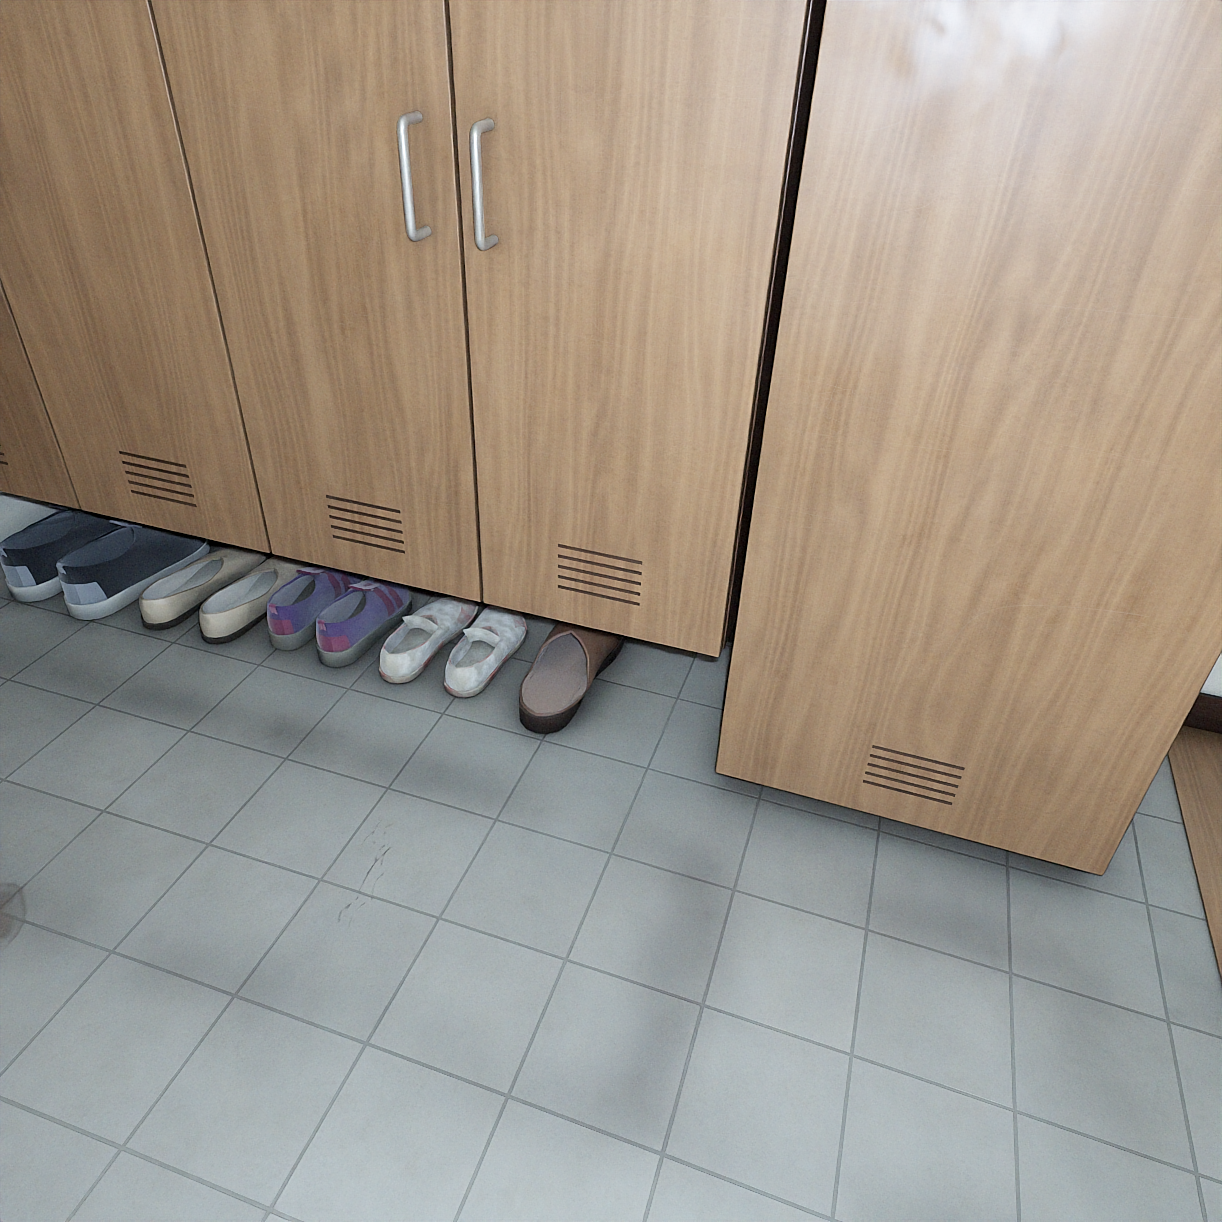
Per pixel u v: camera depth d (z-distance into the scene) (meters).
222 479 1.235
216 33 0.912
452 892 1.122
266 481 1.212
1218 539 0.865
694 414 0.964
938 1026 1.005
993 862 1.190
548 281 0.937
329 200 0.968
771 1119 0.918
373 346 1.047
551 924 1.090
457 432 1.073
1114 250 0.767
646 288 0.909
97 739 1.314
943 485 0.920
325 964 1.038
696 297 0.898
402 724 1.360
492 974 1.034
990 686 1.027
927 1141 0.908
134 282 1.106
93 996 1.000
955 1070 0.966
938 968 1.062
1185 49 0.687
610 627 1.158
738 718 1.171
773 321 0.939
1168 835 1.240
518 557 1.144
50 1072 0.935
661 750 1.334
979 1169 0.890
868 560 0.991
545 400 1.012
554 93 0.840
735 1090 0.940
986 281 0.809
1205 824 1.255
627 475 1.030
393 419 1.092
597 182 0.870
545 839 1.193
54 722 1.340
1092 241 0.768
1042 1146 0.910
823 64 0.762
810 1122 0.918
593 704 1.411
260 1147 0.882
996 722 1.050
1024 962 1.073
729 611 1.114
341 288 1.020
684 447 0.989
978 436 0.883
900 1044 0.986
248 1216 0.836
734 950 1.070
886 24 0.734
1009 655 0.999
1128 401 0.825
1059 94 0.724
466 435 1.071
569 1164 0.878
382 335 1.035
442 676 1.452
